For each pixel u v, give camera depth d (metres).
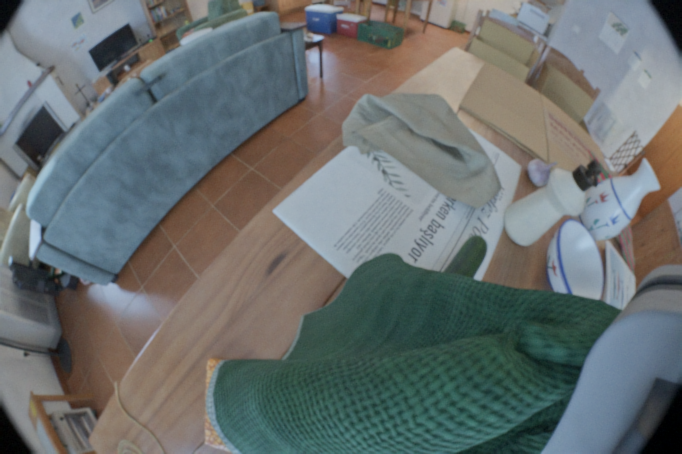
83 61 1.177
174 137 0.873
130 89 0.580
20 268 0.409
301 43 1.138
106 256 0.778
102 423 0.114
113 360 0.691
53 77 0.770
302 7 3.321
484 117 0.399
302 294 0.244
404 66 1.959
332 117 1.492
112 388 0.603
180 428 0.153
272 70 1.123
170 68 0.678
